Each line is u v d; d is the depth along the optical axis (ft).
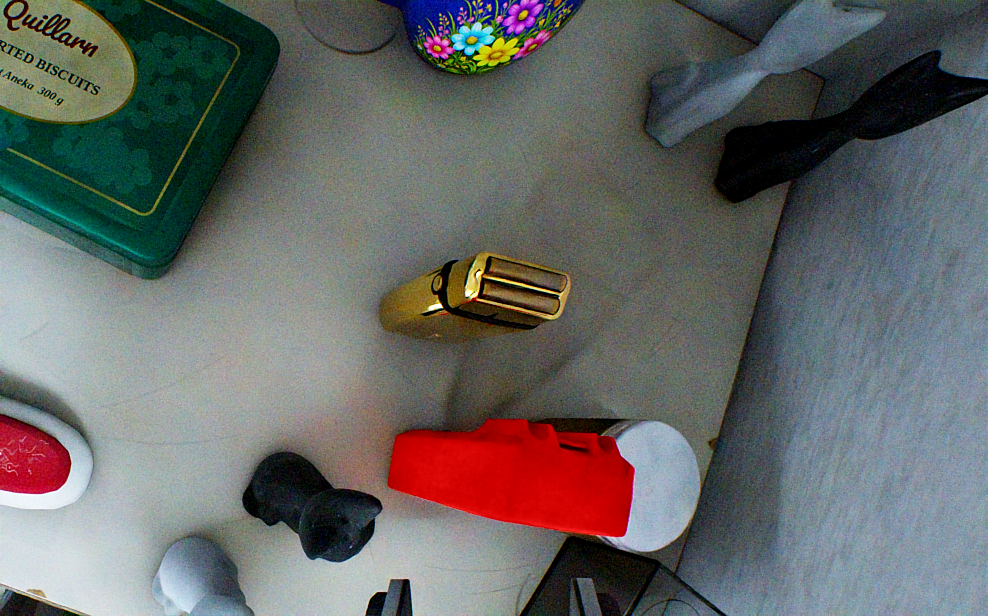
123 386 1.168
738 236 1.330
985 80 0.963
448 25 1.031
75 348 1.157
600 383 1.285
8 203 1.044
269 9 1.194
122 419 1.168
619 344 1.290
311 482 1.026
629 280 1.293
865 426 1.080
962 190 1.080
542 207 1.266
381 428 1.226
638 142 1.296
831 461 1.114
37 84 0.947
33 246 1.147
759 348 1.347
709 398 1.322
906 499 0.987
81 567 1.161
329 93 1.210
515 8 0.941
